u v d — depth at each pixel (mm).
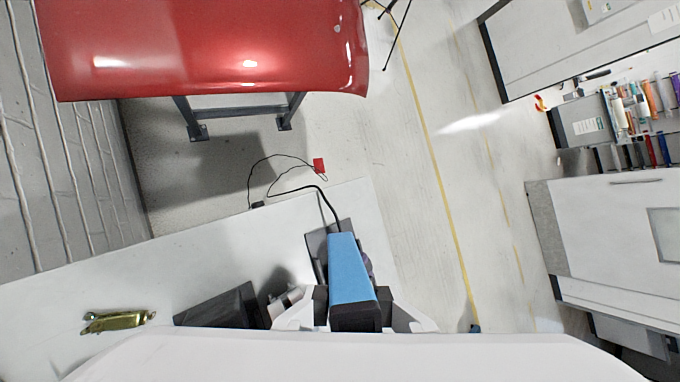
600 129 3916
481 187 2534
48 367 229
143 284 282
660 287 2302
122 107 948
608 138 3857
